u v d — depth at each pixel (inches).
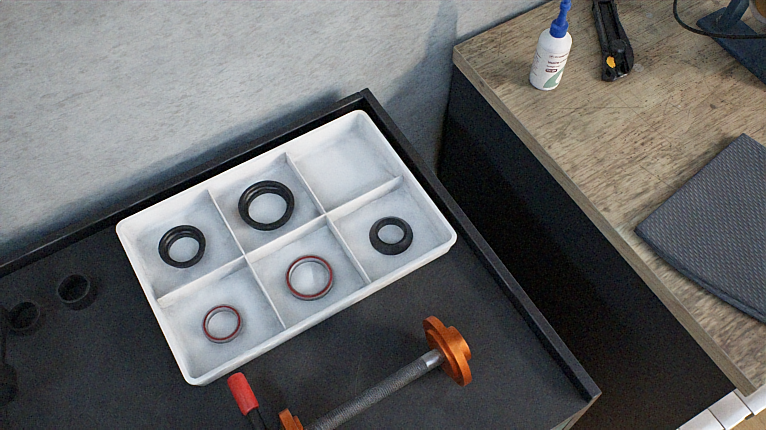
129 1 24.48
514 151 35.67
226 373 26.97
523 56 35.56
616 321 34.44
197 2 26.04
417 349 27.60
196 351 27.56
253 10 27.77
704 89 34.36
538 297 41.44
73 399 26.72
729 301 28.46
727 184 31.18
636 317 32.58
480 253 29.18
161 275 29.25
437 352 25.79
